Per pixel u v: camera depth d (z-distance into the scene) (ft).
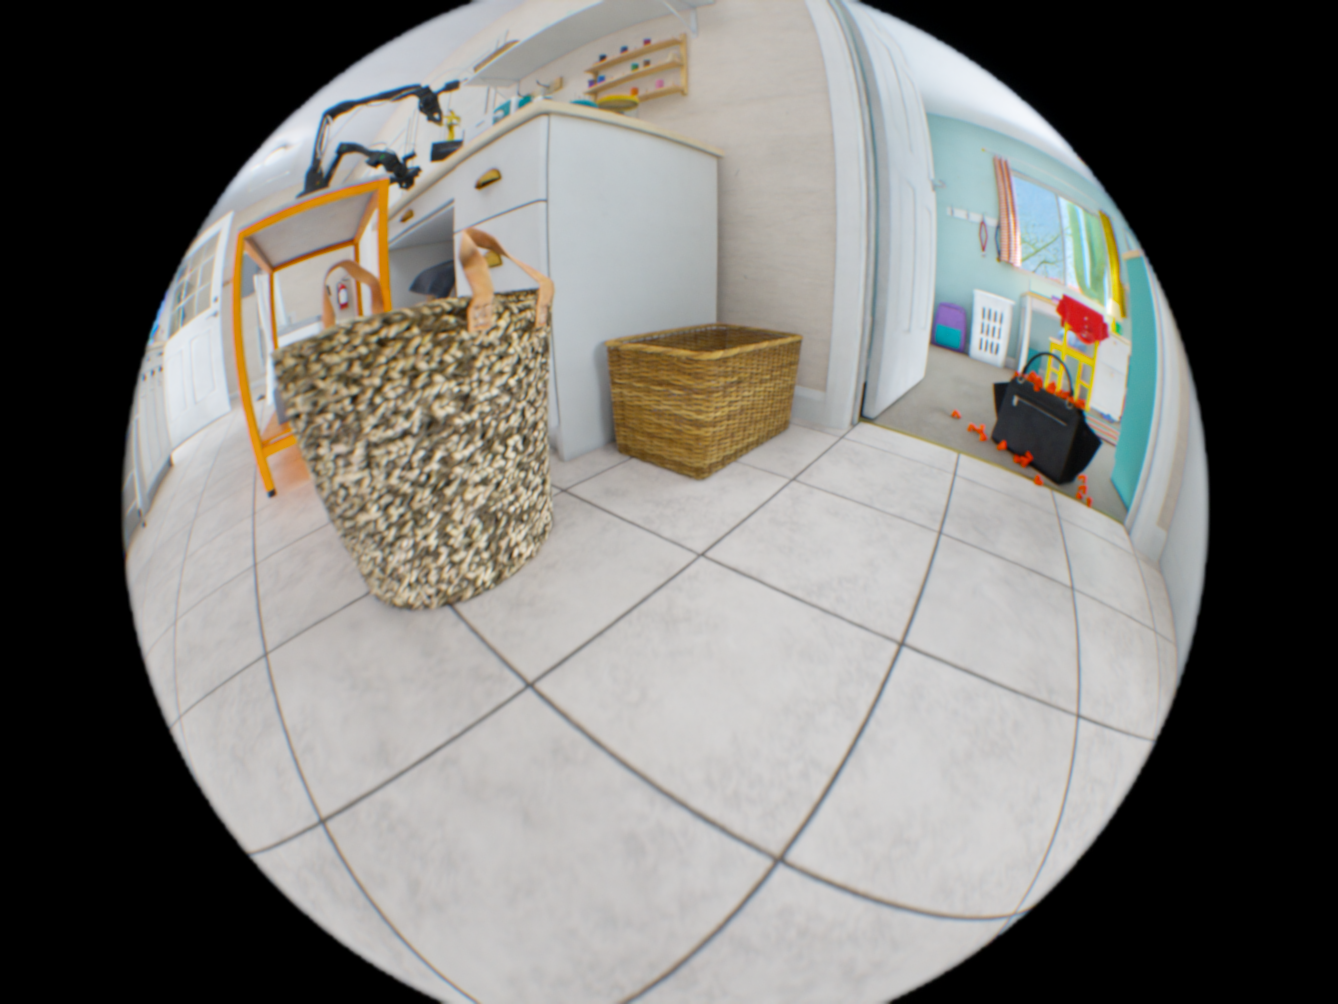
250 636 1.322
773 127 2.537
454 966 0.430
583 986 0.475
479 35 3.239
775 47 1.931
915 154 3.036
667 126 3.071
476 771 1.059
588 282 2.501
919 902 0.598
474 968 0.450
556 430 2.821
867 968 0.433
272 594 1.612
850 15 1.224
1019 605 1.575
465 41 3.443
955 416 4.106
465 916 0.620
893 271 3.057
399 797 0.916
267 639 1.341
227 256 6.043
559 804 0.998
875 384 3.528
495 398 1.456
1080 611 1.442
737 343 3.471
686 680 1.413
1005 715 1.094
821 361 3.383
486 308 1.238
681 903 0.740
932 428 3.674
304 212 1.975
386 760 1.021
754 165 2.852
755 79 2.297
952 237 8.461
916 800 0.917
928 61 3.068
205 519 2.245
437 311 1.115
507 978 0.449
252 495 2.618
